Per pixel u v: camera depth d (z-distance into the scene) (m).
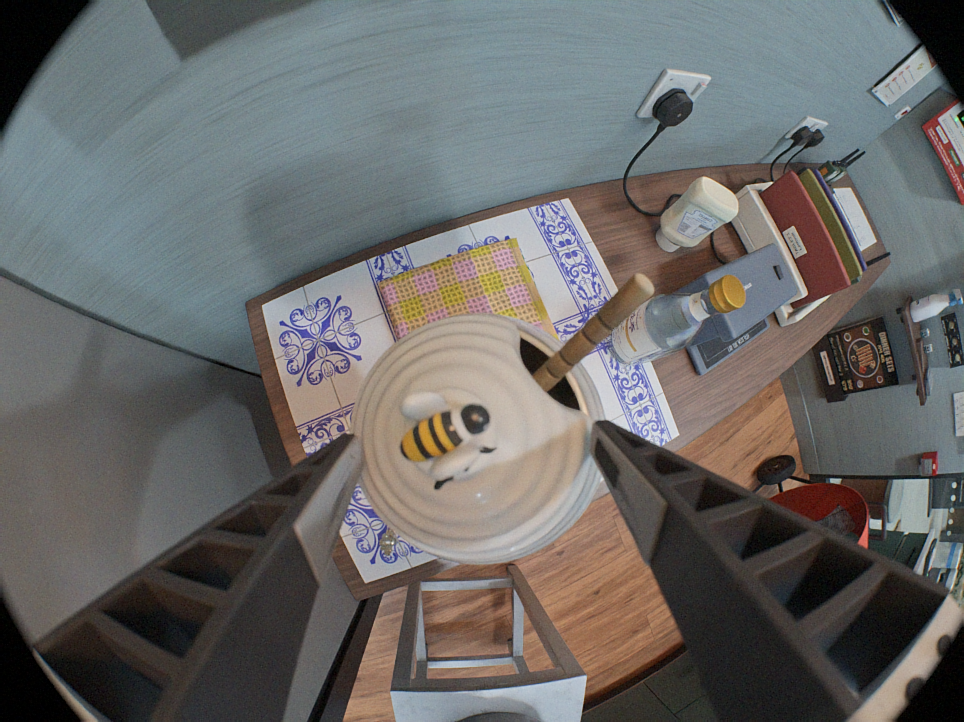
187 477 0.342
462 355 0.103
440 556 0.119
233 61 0.132
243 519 0.060
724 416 0.478
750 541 0.055
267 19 0.116
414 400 0.075
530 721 0.475
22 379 0.109
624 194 0.519
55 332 0.164
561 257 0.481
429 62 0.214
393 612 1.123
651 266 0.501
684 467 0.074
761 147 0.534
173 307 0.334
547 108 0.316
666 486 0.066
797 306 0.488
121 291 0.246
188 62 0.109
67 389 0.173
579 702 0.503
